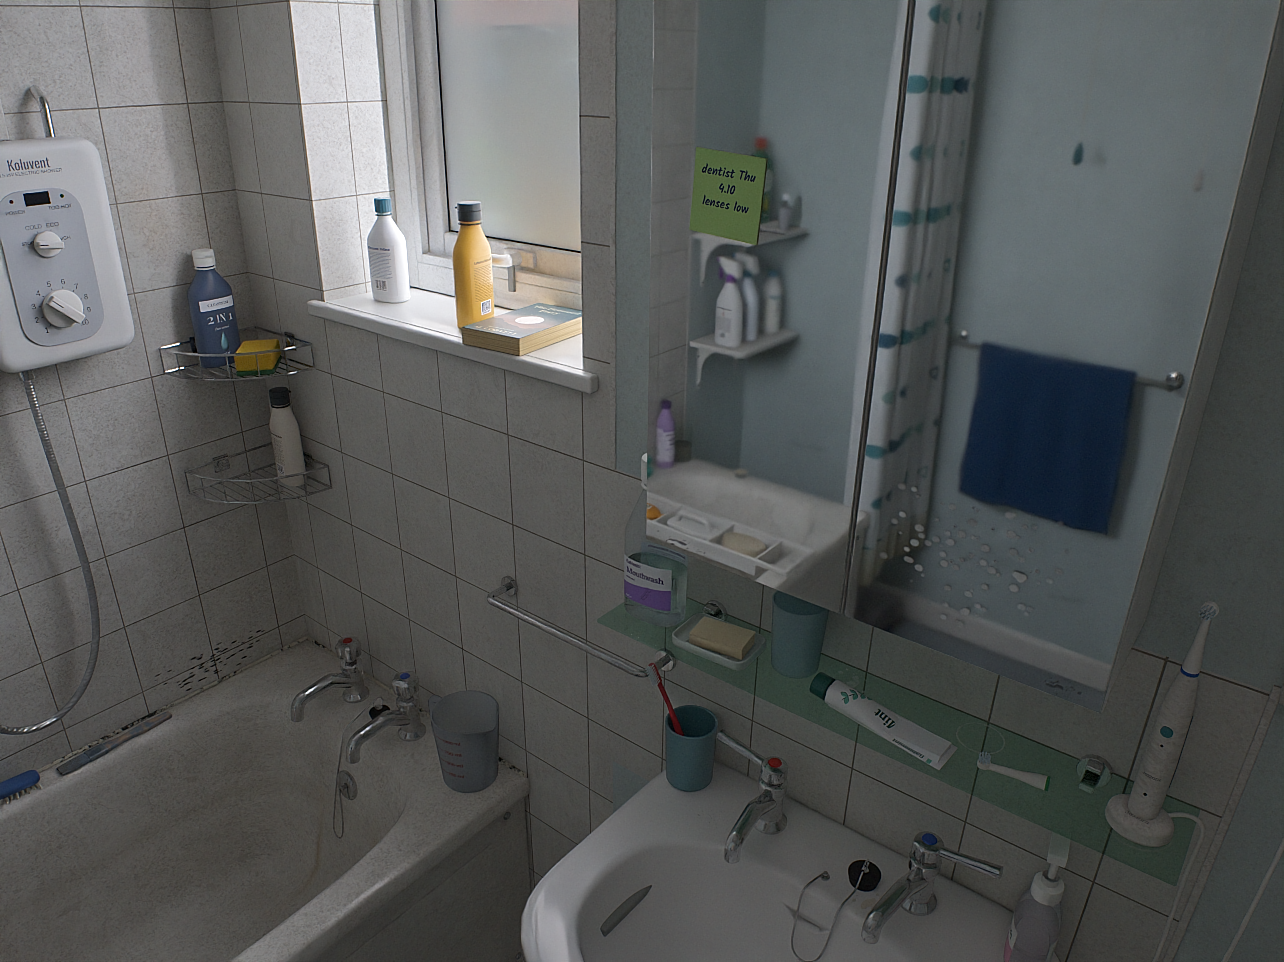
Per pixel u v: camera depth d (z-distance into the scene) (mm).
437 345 1381
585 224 1149
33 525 1512
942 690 1043
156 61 1464
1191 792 894
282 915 1827
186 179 1560
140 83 1455
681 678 1313
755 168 805
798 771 1228
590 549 1345
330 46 1442
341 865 1841
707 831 1188
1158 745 814
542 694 1543
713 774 1285
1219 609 823
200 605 1808
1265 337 732
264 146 1535
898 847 1161
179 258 1589
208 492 1721
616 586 1335
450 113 1513
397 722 1698
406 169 1575
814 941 1106
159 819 1758
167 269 1578
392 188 1614
